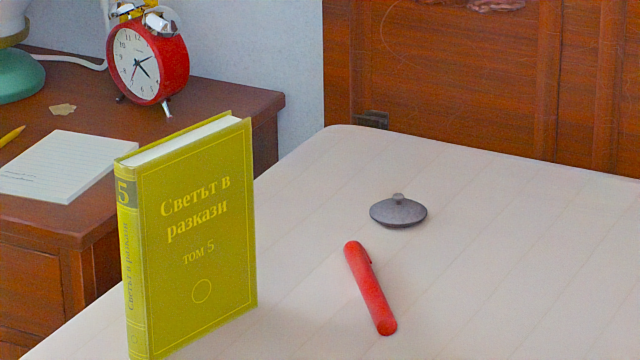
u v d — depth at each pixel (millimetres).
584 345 1293
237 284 1326
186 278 1276
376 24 1702
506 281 1391
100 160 1641
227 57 1871
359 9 1698
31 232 1535
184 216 1254
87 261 1545
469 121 1694
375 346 1296
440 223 1493
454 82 1685
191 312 1292
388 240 1464
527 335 1308
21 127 1727
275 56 1839
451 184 1567
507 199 1535
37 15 1982
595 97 1615
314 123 1849
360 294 1374
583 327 1319
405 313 1343
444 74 1686
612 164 1632
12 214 1547
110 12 1738
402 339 1305
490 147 1694
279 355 1286
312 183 1573
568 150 1652
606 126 1615
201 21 1869
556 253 1436
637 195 1538
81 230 1514
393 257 1434
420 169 1598
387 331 1307
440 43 1675
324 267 1419
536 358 1276
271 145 1839
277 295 1374
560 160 1661
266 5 1818
